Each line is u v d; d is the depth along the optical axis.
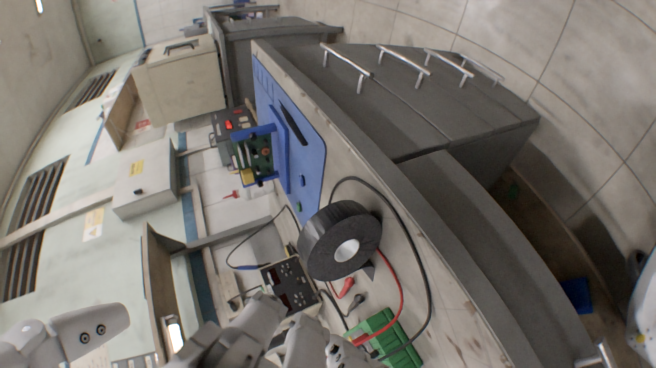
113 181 1.089
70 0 1.514
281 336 0.572
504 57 0.607
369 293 0.300
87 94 1.923
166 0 2.606
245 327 0.054
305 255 0.200
